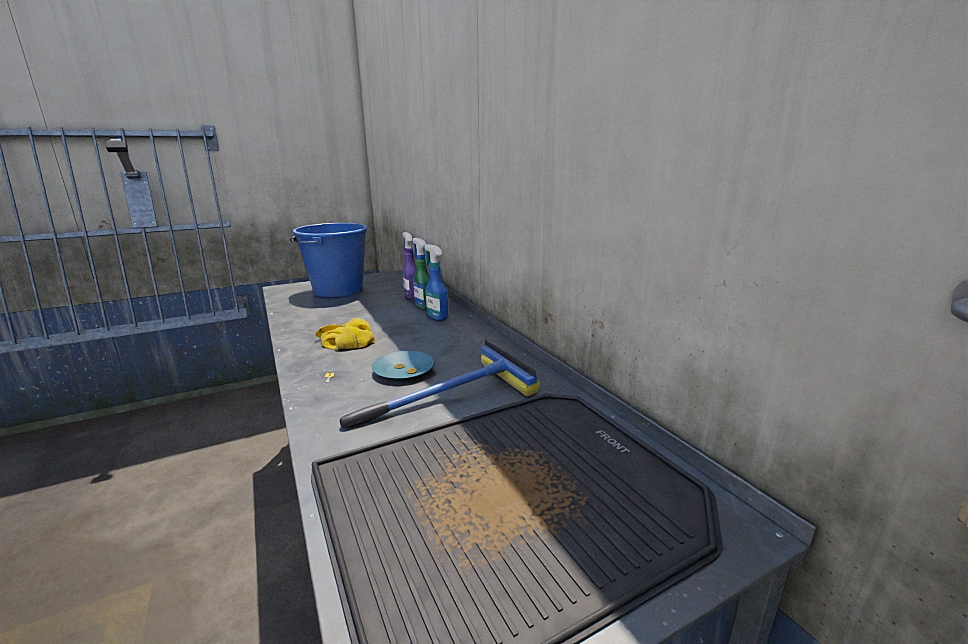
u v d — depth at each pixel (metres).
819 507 0.663
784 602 0.737
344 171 2.665
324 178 2.628
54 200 2.132
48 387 2.336
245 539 1.667
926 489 0.546
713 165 0.724
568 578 0.618
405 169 2.098
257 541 1.658
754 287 0.696
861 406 0.593
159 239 2.360
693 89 0.734
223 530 1.708
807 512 0.680
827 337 0.616
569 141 1.029
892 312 0.547
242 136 2.389
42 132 2.017
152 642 1.318
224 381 2.715
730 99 0.682
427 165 1.841
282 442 2.223
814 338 0.631
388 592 0.600
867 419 0.589
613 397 1.012
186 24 2.156
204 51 2.215
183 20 2.147
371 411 0.978
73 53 2.014
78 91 2.058
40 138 2.048
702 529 0.695
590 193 0.994
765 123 0.643
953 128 0.475
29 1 1.910
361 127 2.636
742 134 0.675
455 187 1.630
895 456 0.569
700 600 0.591
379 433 0.947
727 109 0.689
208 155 2.285
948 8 0.465
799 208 0.621
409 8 1.742
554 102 1.054
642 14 0.798
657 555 0.651
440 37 1.540
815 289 0.620
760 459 0.734
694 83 0.731
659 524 0.702
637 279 0.911
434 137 1.728
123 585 1.492
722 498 0.764
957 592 0.535
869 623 0.627
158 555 1.603
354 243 1.783
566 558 0.648
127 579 1.513
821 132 0.583
